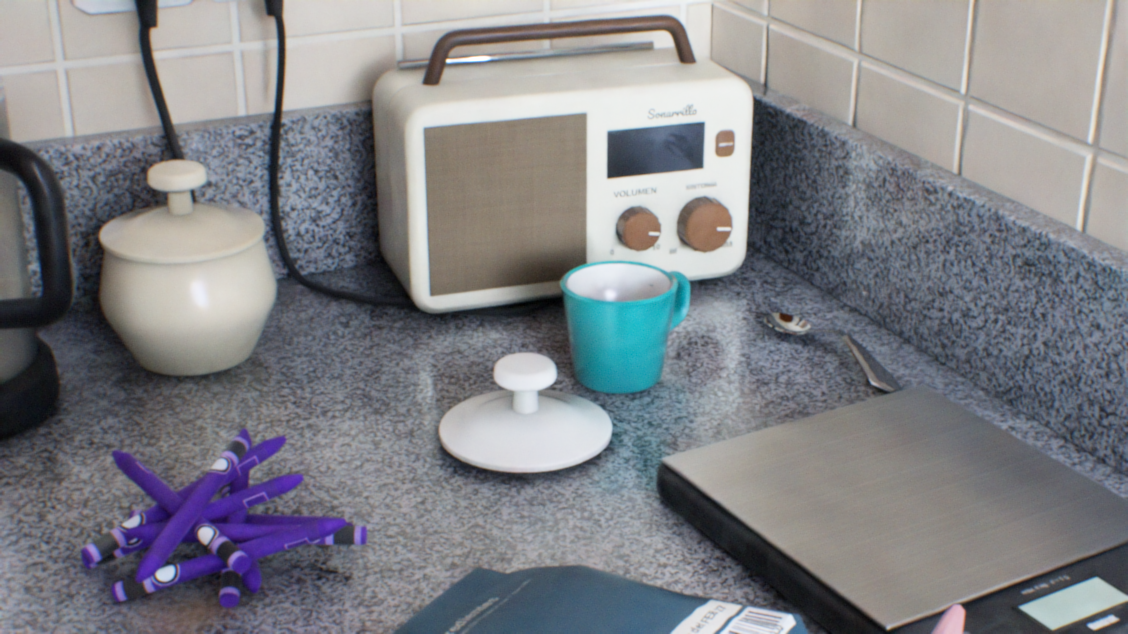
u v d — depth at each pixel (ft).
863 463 2.555
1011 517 2.412
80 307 3.189
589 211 3.192
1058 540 2.356
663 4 3.623
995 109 2.898
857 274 3.234
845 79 3.270
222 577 2.296
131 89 3.148
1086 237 2.714
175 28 3.144
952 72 2.974
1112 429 2.672
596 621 1.971
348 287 3.333
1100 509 2.438
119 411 2.820
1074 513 2.426
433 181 3.050
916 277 3.065
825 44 3.319
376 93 3.194
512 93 3.072
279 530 2.326
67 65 3.082
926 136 3.074
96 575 2.355
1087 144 2.712
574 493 2.590
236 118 3.240
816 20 3.322
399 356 3.039
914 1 3.033
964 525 2.390
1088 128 2.694
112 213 3.149
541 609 2.015
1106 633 2.166
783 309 3.267
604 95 3.110
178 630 2.234
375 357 3.034
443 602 2.155
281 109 3.199
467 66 3.239
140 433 2.749
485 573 2.226
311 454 2.692
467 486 2.604
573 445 2.666
